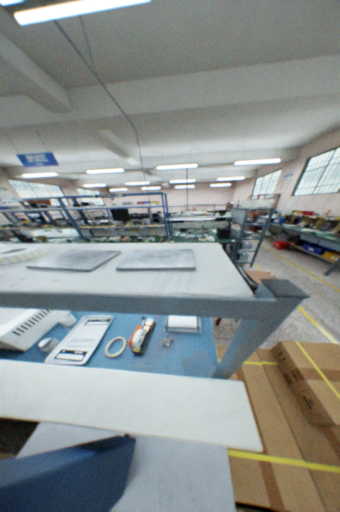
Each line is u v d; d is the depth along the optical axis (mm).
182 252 278
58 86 1444
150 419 236
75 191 6803
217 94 1451
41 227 2446
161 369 514
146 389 275
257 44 1148
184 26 1016
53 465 153
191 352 570
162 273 211
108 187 9147
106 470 235
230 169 5474
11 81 1217
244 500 424
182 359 545
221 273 205
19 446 680
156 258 252
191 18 973
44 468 144
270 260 2711
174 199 9324
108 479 241
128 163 3901
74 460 175
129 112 1590
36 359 563
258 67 1322
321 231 2513
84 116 1641
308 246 2779
